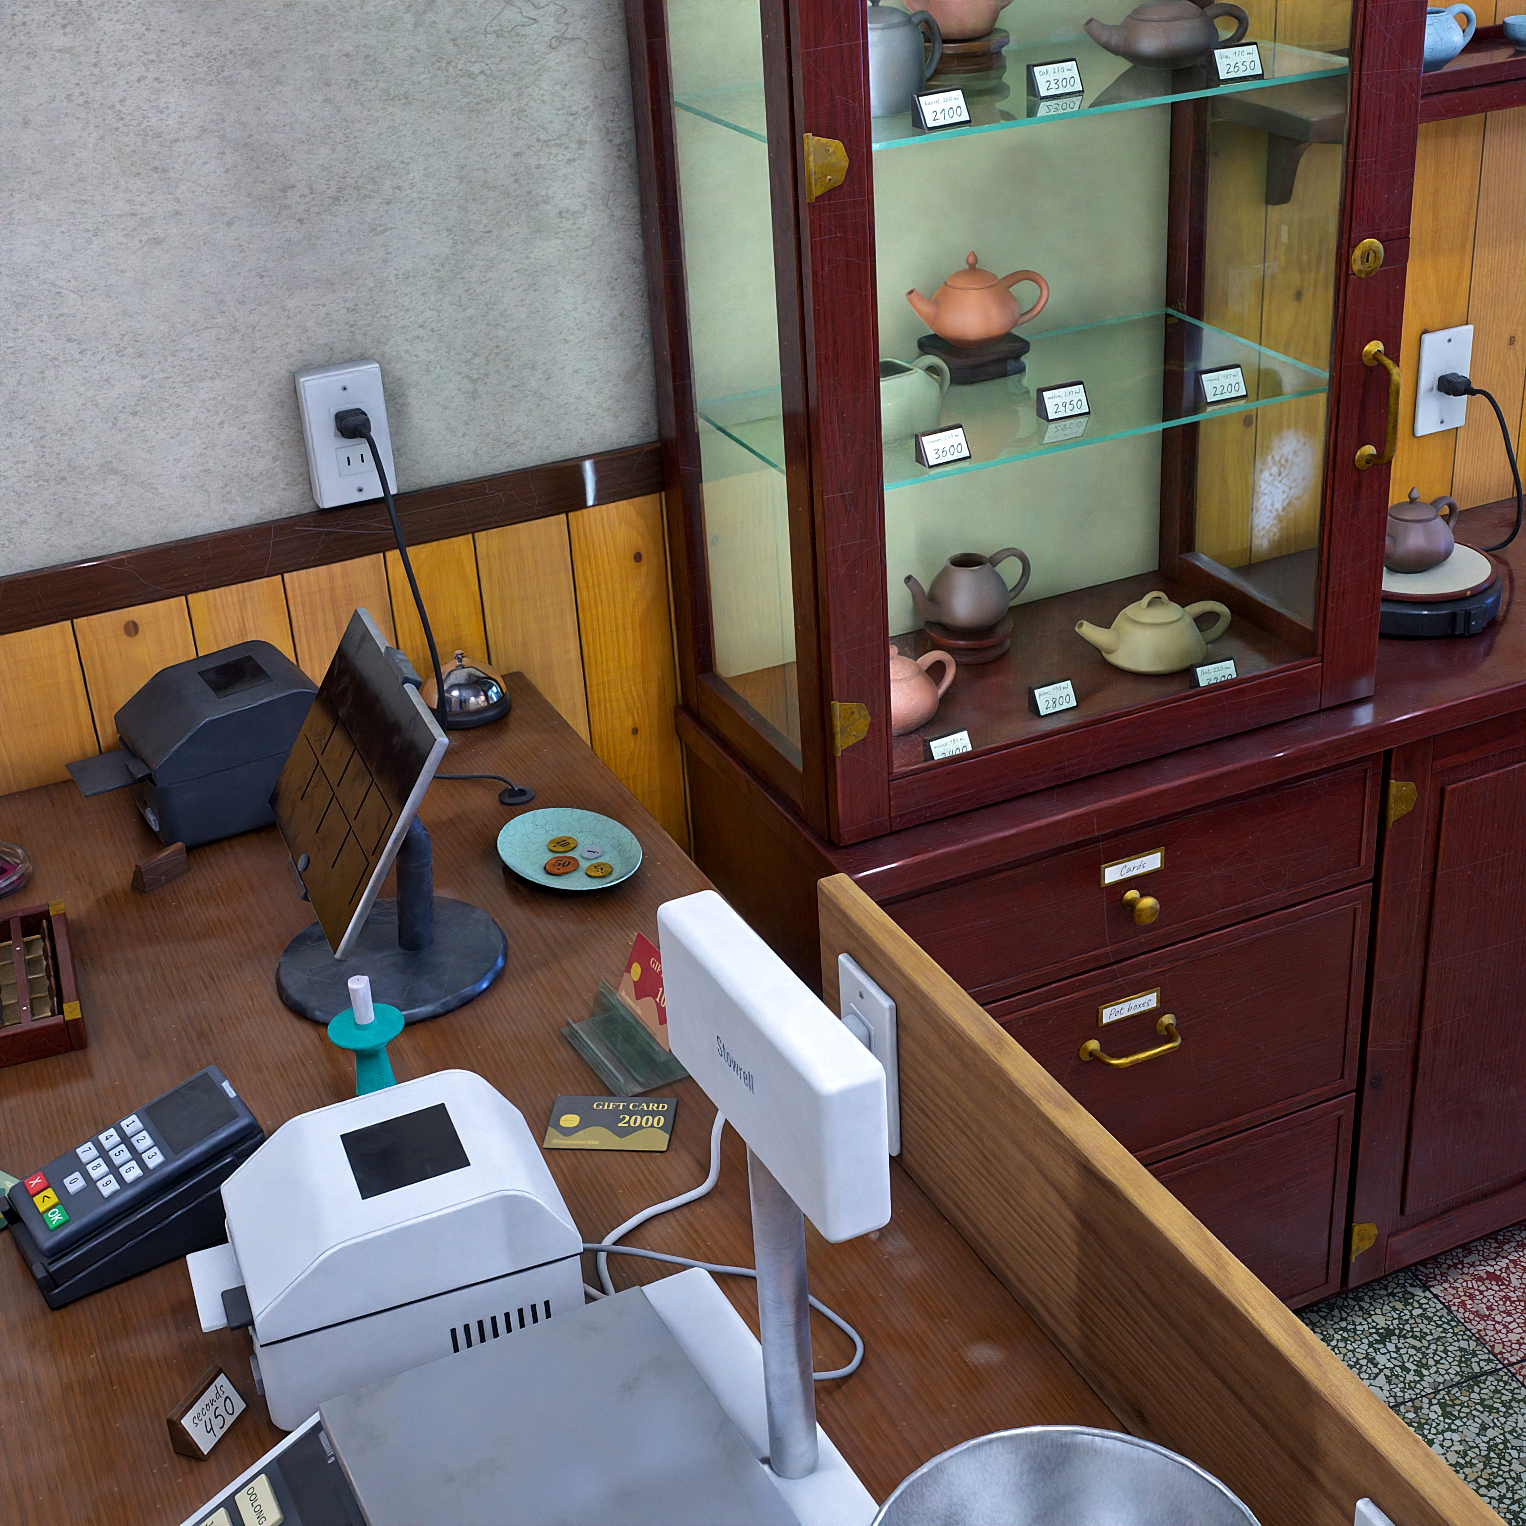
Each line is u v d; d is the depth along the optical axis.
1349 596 2.121
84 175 1.836
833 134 1.700
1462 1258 2.664
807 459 1.832
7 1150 1.527
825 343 1.770
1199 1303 1.118
